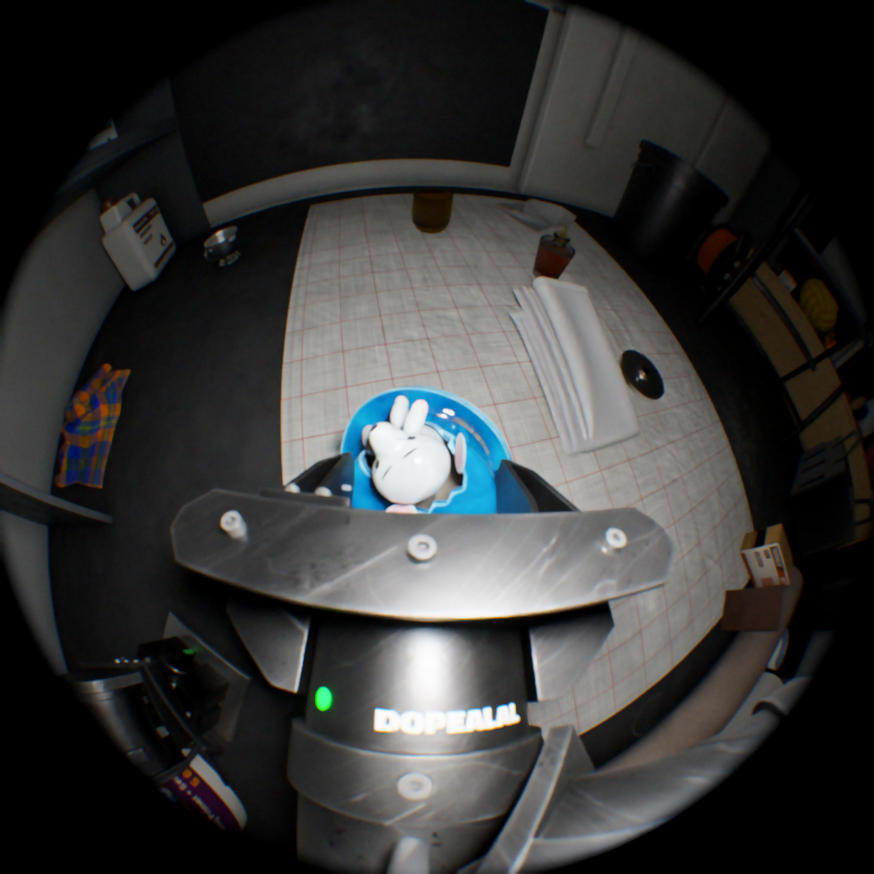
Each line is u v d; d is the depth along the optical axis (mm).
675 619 229
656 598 243
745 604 188
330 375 324
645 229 519
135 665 70
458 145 541
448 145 538
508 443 310
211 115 214
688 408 374
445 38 189
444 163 600
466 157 584
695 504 300
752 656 122
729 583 246
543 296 326
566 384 310
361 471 125
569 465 306
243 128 304
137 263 323
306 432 292
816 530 216
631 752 121
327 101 327
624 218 560
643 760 96
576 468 306
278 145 403
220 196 464
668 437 342
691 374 415
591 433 289
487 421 148
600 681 200
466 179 665
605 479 304
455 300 396
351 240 453
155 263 374
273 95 250
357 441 163
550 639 57
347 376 325
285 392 309
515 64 263
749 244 402
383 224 488
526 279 444
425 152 552
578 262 508
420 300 389
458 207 559
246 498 51
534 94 361
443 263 436
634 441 330
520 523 52
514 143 537
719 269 537
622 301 470
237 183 453
